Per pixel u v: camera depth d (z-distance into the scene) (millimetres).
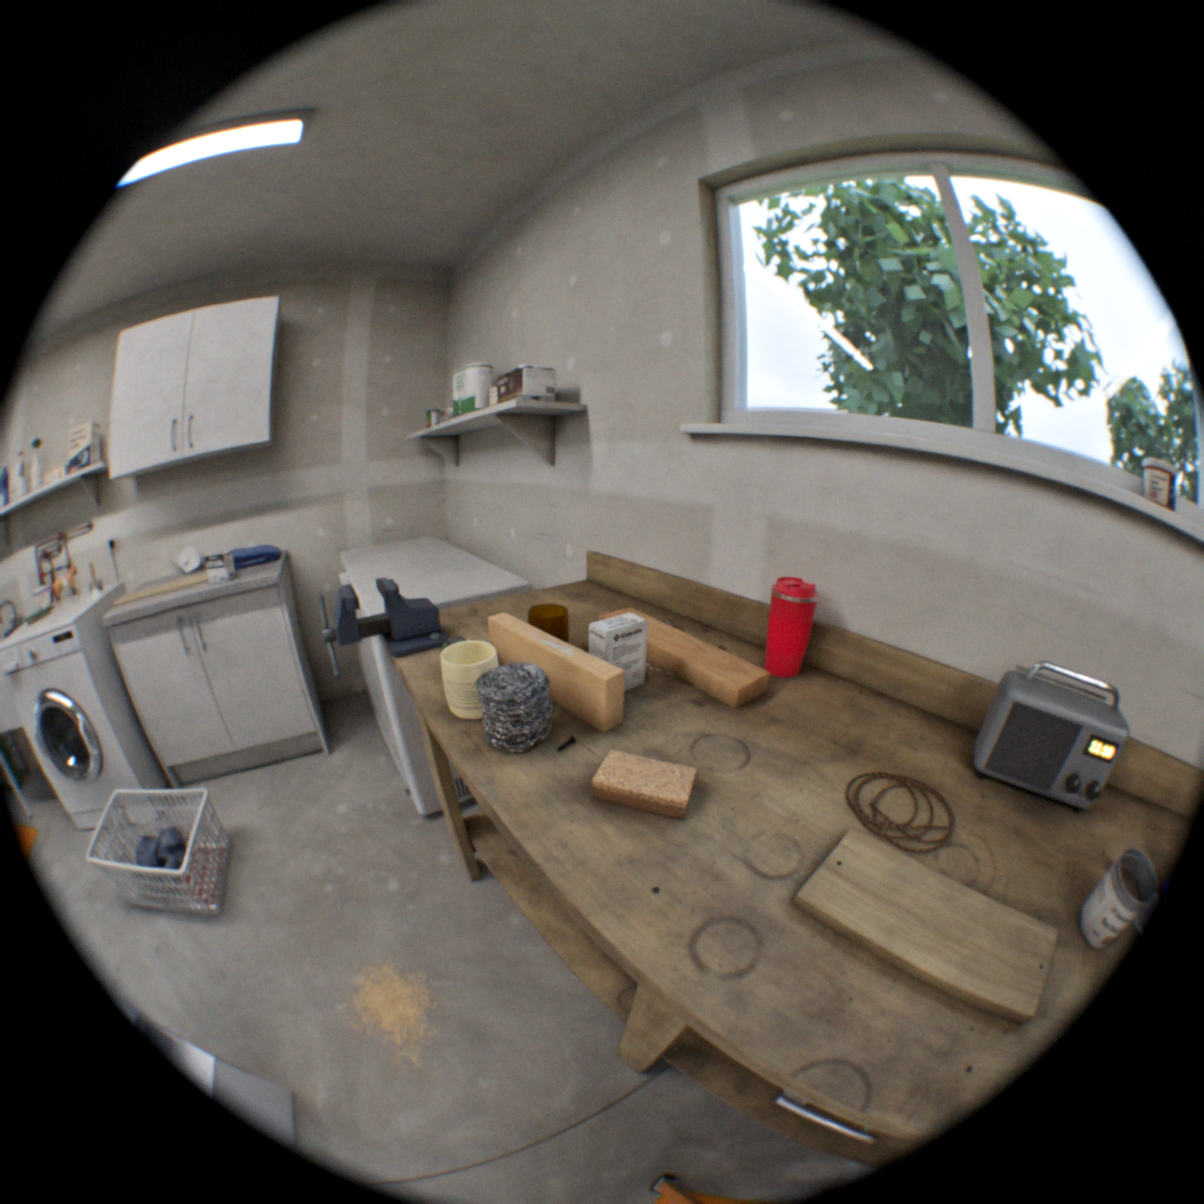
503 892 1105
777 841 372
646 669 754
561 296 1153
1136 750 199
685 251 766
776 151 478
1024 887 198
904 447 526
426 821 1363
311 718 1545
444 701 629
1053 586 373
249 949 603
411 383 1949
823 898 276
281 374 1466
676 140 634
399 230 1286
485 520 1877
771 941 257
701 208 692
